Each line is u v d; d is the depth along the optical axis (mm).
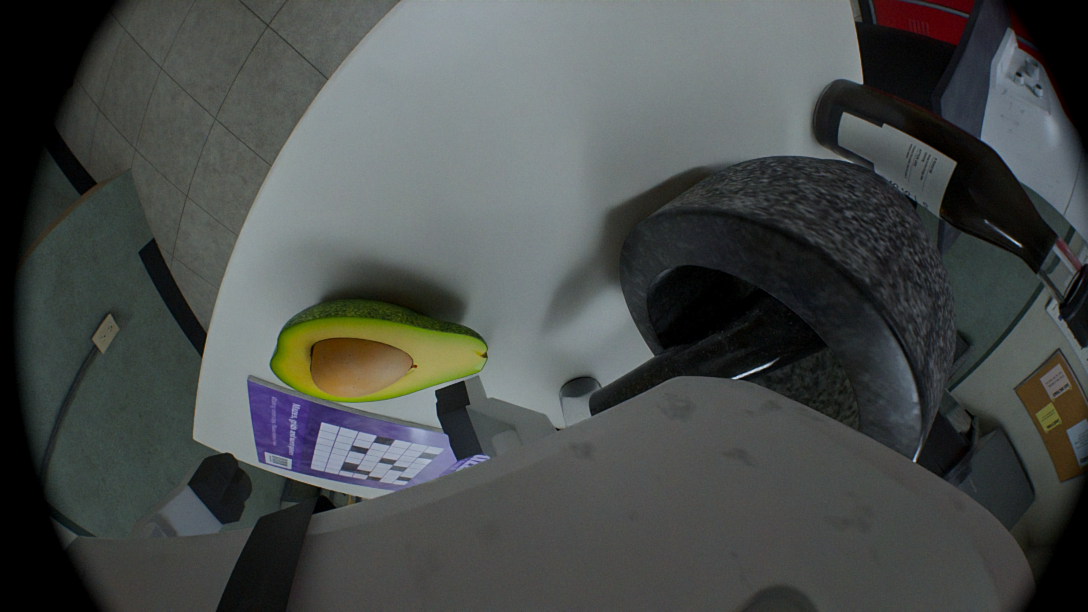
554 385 252
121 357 391
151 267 531
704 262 92
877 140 91
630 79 107
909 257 50
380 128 100
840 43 93
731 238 76
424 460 300
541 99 107
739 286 159
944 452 417
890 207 57
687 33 94
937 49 117
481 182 127
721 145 134
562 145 122
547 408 278
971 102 93
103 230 284
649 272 128
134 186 385
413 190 121
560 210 145
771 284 73
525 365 225
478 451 81
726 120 125
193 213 564
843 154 119
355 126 96
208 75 349
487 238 147
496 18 82
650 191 146
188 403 709
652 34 94
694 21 90
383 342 136
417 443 270
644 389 153
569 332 209
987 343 818
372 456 275
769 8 84
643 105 115
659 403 52
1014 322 573
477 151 117
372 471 303
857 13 490
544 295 181
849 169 70
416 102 97
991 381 813
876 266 50
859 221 56
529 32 88
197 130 426
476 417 74
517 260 160
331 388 125
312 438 233
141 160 359
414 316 142
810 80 110
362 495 375
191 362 753
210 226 618
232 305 130
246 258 116
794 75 108
